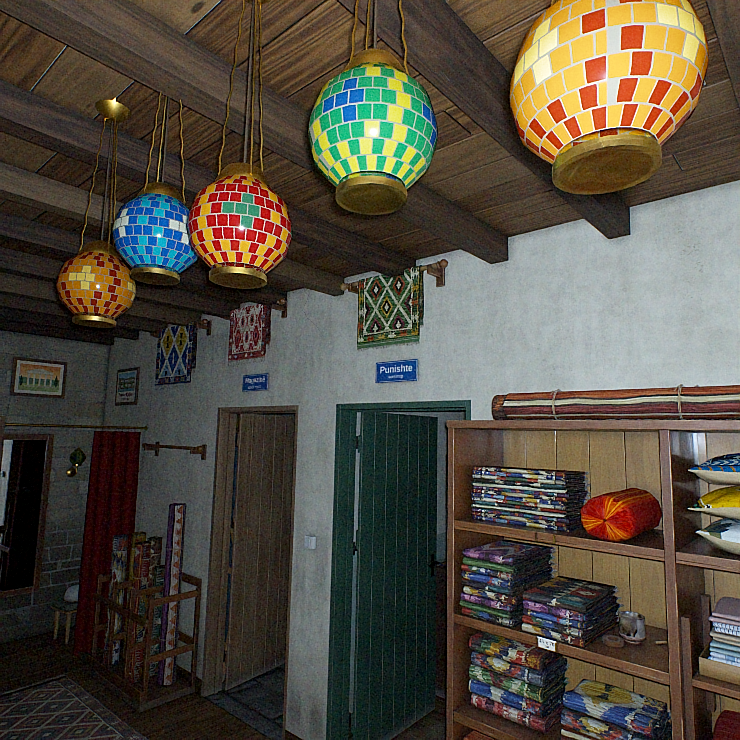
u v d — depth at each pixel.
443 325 2.807
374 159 0.796
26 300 3.980
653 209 2.178
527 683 1.961
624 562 2.098
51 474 5.108
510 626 1.955
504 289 2.590
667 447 1.663
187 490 4.290
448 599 2.116
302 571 3.312
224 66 1.411
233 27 1.297
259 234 1.017
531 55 0.583
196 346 4.308
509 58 1.380
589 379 2.275
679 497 1.708
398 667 3.458
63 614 5.108
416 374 2.876
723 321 1.975
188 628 4.073
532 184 2.060
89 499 4.519
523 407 2.009
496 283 2.623
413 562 3.654
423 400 2.840
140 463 4.869
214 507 4.021
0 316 4.323
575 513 2.015
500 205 2.256
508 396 2.070
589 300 2.312
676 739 1.565
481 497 2.169
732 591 1.860
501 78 1.398
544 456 2.358
